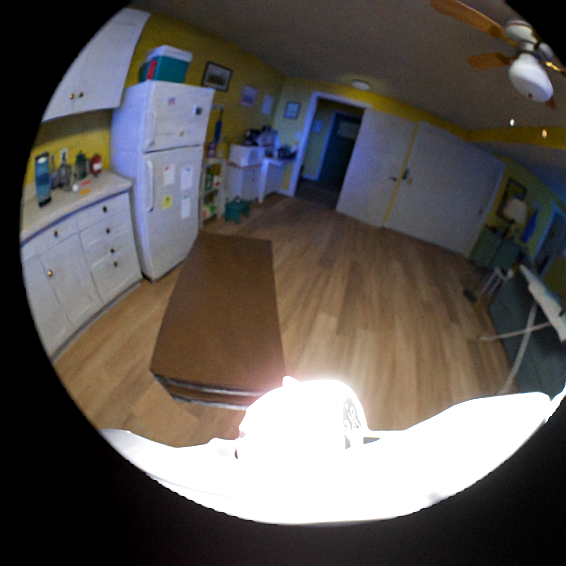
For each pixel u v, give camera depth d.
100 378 0.545
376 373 1.303
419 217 3.870
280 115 3.754
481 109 1.753
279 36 1.574
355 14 0.942
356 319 1.789
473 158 3.201
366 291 2.187
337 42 1.540
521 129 1.431
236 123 2.773
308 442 0.082
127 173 1.053
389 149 3.431
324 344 1.476
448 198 3.584
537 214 3.012
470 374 1.297
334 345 1.486
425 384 1.226
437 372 1.336
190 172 1.469
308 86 3.424
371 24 1.034
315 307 1.815
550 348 0.842
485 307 2.324
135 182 1.055
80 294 0.695
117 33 0.393
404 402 1.080
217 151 2.640
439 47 0.997
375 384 1.214
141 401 0.615
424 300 2.245
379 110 3.324
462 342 1.680
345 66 2.238
